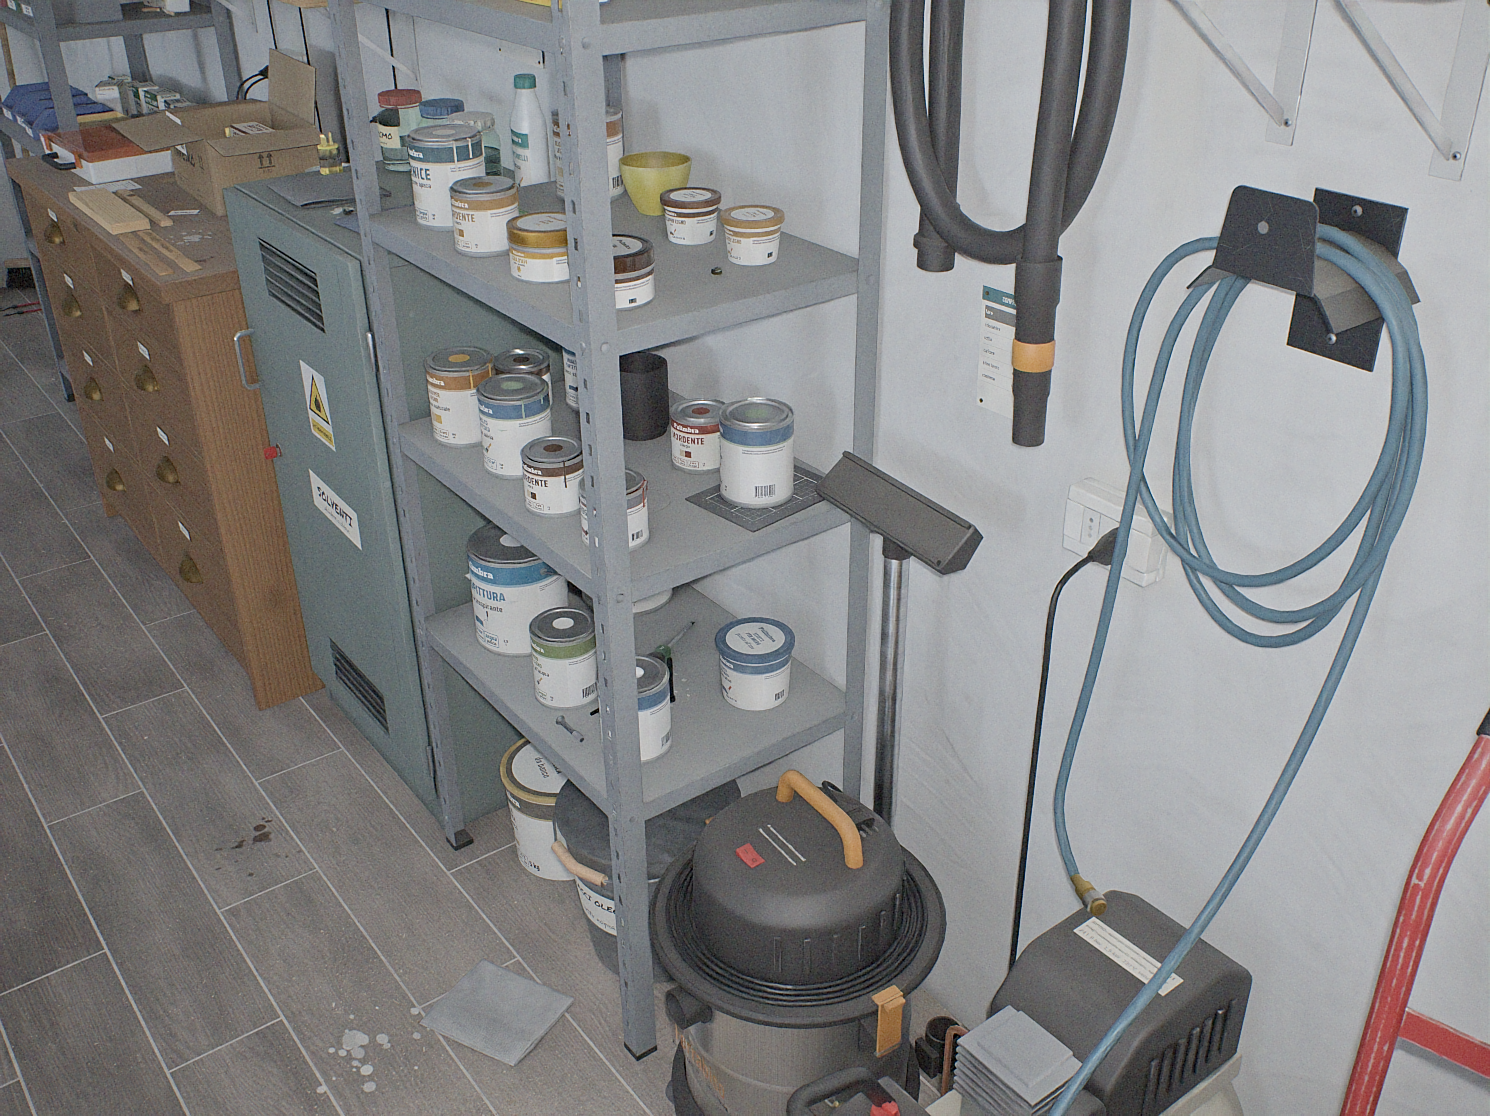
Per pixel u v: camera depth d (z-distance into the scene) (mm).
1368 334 1283
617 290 1622
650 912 1808
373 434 2175
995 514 1763
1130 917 1576
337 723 2852
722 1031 1756
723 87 1947
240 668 3029
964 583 1854
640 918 1982
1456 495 1266
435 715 2377
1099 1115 1408
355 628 2556
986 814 1956
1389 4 1184
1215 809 1611
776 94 1860
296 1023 2172
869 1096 1430
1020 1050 1452
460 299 2162
